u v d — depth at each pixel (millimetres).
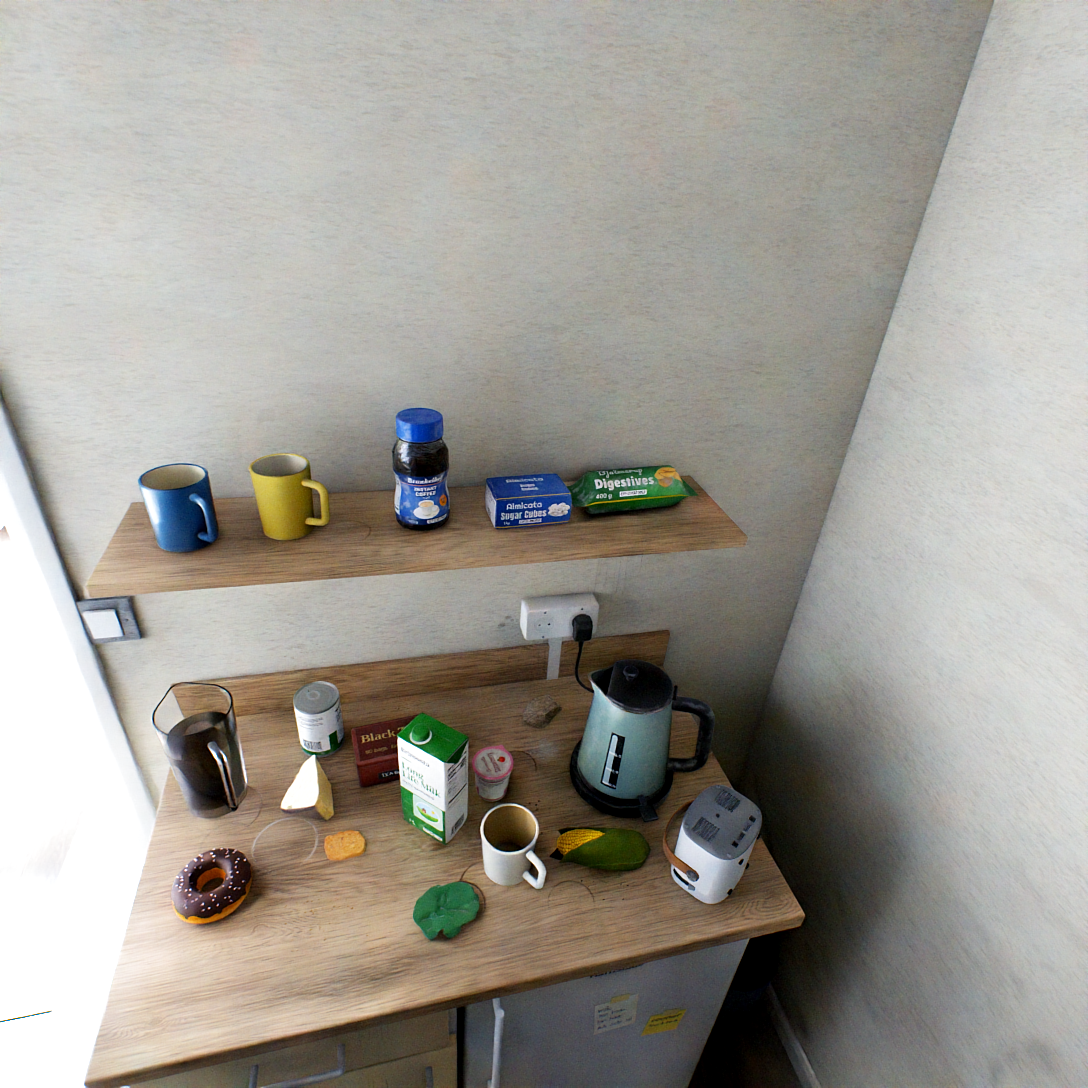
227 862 965
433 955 917
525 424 1094
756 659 1541
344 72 799
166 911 942
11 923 1749
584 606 1275
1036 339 909
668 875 1042
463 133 861
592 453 1153
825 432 1251
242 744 1197
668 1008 1166
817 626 1414
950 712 1093
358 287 926
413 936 937
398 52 802
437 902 968
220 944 910
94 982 1645
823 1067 1505
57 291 844
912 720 1174
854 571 1291
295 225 869
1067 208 857
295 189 849
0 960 1673
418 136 851
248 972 883
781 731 1573
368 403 1014
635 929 967
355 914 957
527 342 1024
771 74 913
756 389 1166
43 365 883
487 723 1280
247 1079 906
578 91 868
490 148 878
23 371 881
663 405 1138
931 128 1004
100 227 820
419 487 952
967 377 1017
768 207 1006
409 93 826
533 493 1011
